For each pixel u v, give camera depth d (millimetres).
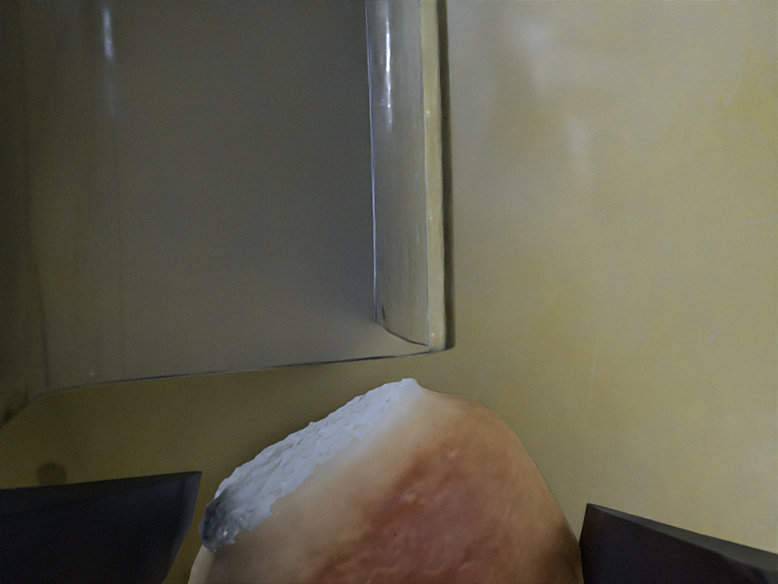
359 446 175
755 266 265
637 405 248
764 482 264
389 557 167
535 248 237
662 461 251
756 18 267
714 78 261
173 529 169
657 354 251
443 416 187
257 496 172
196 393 205
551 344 238
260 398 210
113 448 199
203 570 176
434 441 180
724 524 258
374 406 183
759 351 265
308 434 193
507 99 235
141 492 150
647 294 250
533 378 236
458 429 184
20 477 193
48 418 194
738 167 263
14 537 116
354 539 166
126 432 200
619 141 248
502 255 233
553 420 238
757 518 263
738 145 263
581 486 241
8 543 115
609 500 244
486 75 233
